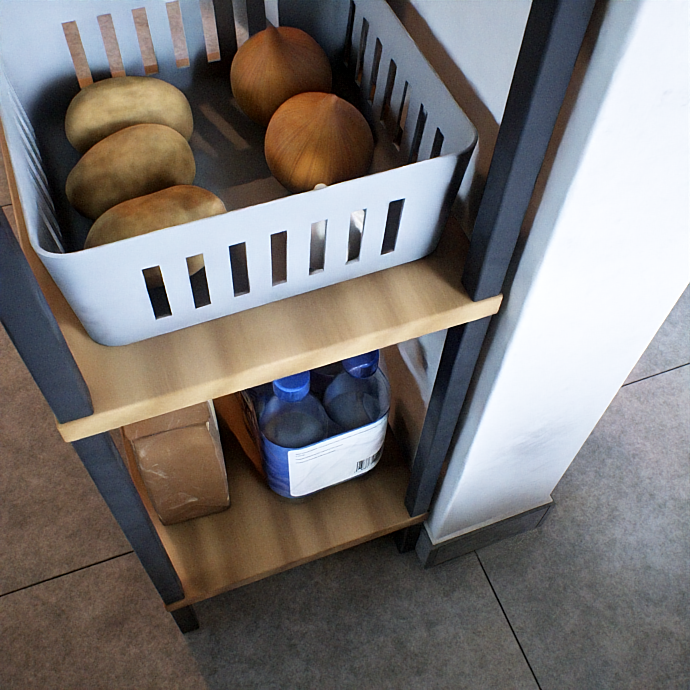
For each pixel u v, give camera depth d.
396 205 0.540
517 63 0.368
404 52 0.497
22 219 0.525
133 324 0.452
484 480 0.748
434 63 0.518
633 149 0.397
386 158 0.561
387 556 0.915
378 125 0.563
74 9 0.523
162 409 0.464
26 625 0.859
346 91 0.600
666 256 0.507
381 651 0.856
